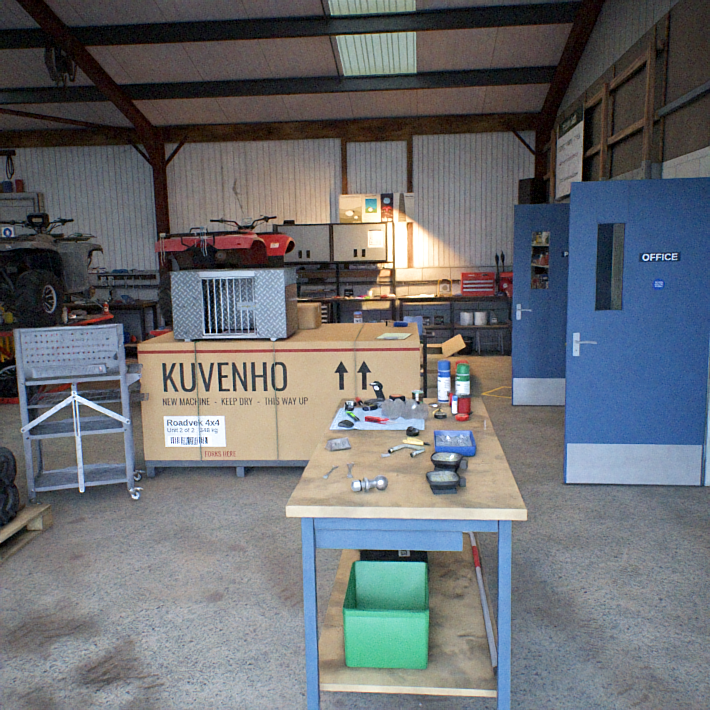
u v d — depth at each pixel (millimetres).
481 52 9177
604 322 4750
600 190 4627
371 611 2413
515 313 7233
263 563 3801
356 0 8095
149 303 11286
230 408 5183
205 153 11437
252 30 8516
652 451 4845
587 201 4646
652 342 4737
